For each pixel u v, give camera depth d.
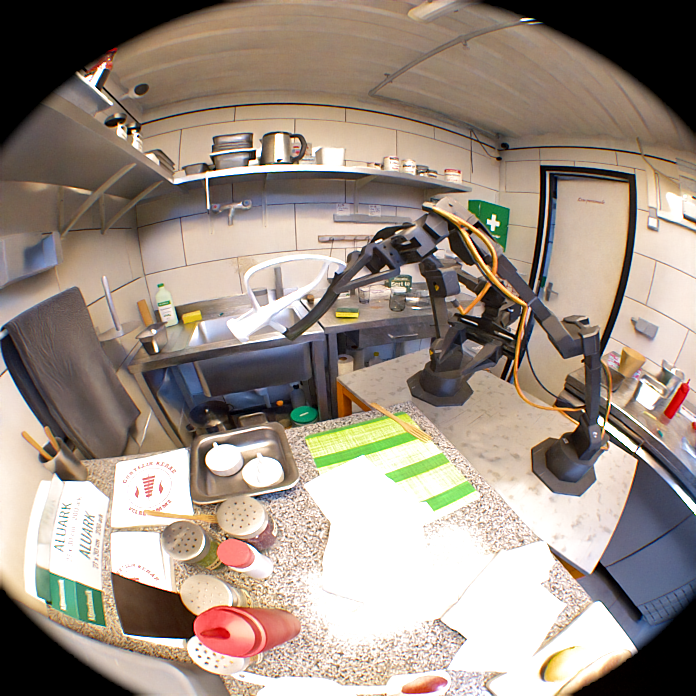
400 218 1.384
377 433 0.496
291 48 0.306
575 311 1.366
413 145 1.128
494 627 0.145
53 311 0.335
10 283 0.188
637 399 0.652
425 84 0.632
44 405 0.320
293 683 0.083
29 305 0.281
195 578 0.164
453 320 0.490
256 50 0.272
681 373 0.579
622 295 0.938
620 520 0.549
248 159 0.780
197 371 1.023
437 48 0.258
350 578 0.238
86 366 0.461
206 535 0.223
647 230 0.618
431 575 0.227
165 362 0.881
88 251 0.529
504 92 0.507
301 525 0.322
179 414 1.345
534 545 0.250
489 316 0.434
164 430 1.067
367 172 0.920
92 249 0.553
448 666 0.104
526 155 1.086
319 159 0.871
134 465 0.367
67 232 0.382
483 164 1.310
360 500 0.361
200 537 0.213
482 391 0.810
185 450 0.434
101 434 0.476
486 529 0.299
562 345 0.324
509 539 0.275
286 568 0.257
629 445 0.594
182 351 0.919
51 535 0.134
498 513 0.321
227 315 1.285
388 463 0.430
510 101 0.592
